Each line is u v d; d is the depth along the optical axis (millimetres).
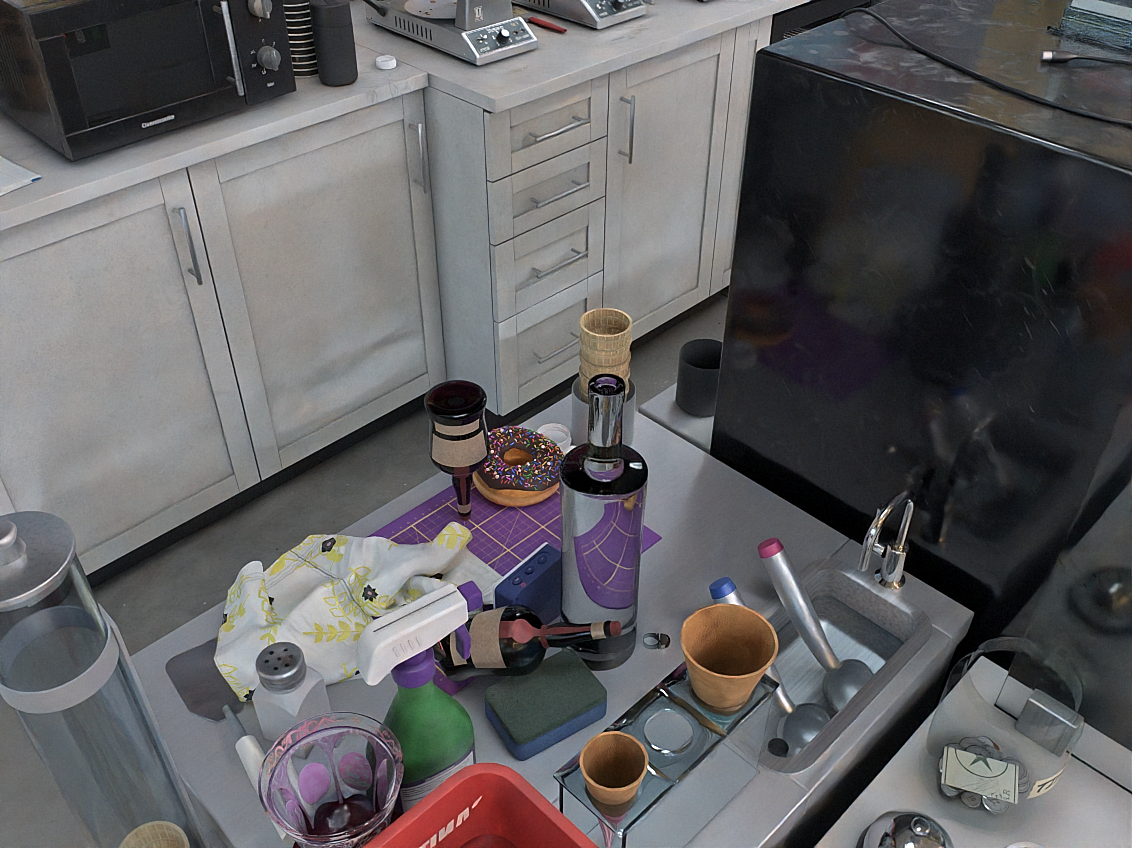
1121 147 784
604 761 754
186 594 2233
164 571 2285
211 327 2078
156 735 755
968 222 871
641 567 1075
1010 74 904
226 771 885
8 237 1707
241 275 2081
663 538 1108
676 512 1140
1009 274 865
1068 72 910
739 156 2783
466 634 771
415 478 2530
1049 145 793
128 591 2238
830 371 1056
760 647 798
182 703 940
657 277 2767
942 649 994
